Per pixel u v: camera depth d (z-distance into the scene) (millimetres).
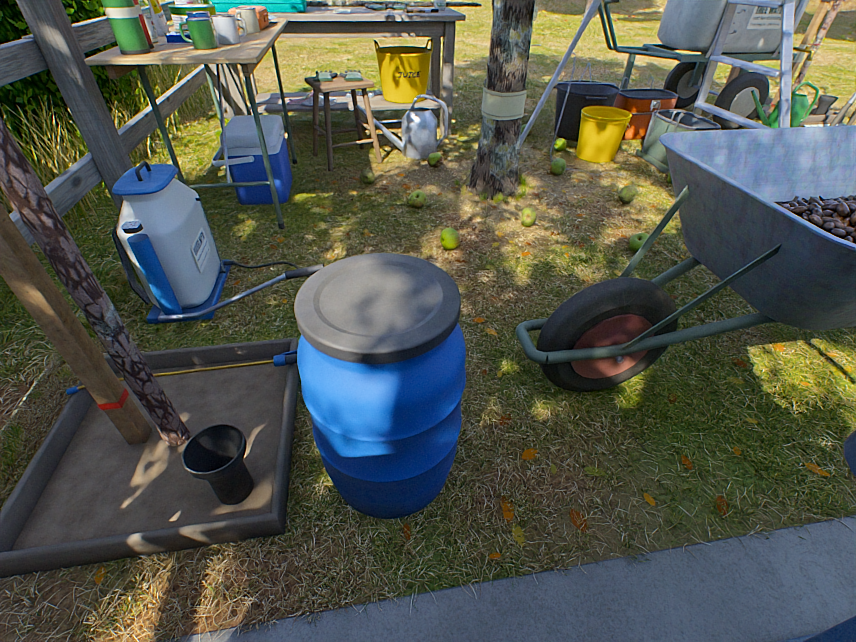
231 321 1510
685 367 1359
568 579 888
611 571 901
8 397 1224
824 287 815
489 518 989
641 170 2647
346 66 5012
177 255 1358
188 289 1437
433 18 2630
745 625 831
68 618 828
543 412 1224
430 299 742
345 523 975
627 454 1116
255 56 1427
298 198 2276
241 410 1190
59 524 945
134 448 1093
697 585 883
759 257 875
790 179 1255
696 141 1176
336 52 5714
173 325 1489
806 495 1044
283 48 5853
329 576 886
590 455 1120
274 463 1066
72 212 2029
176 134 3021
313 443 1135
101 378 951
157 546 893
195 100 3611
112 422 1041
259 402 1212
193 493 1004
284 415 1103
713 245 1073
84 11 2633
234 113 3376
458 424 919
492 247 1928
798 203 1179
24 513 947
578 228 2059
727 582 888
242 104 2788
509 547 940
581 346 1126
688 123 2688
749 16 2876
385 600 855
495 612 841
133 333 1441
